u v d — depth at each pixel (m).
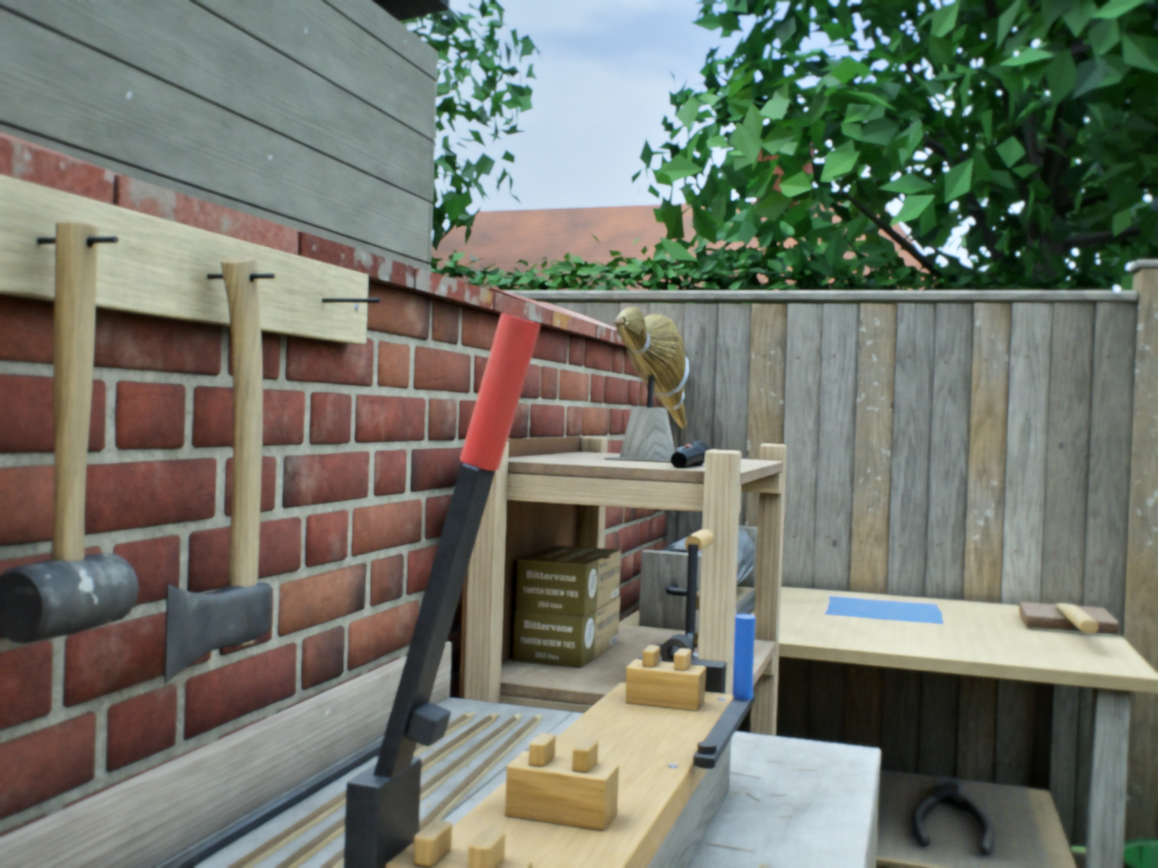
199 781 1.030
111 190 0.963
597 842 0.797
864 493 3.088
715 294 3.209
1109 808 2.181
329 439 1.380
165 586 1.092
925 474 3.044
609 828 0.825
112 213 0.962
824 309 3.118
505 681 1.688
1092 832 2.191
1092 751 2.216
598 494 1.634
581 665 1.793
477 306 1.779
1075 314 2.926
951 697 3.026
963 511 3.016
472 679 1.649
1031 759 2.965
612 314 3.311
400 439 1.571
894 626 2.588
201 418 1.135
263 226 1.185
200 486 1.138
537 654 1.814
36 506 0.924
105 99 1.298
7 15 1.157
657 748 1.028
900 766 3.064
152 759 1.087
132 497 1.040
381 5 2.155
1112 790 2.179
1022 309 2.962
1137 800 2.881
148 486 1.061
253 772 1.115
